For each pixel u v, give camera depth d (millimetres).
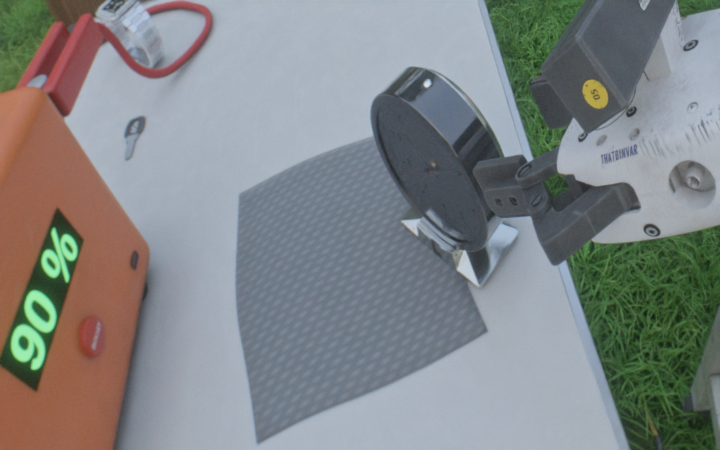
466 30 589
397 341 360
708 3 1798
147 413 308
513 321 374
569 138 262
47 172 273
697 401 890
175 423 306
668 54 244
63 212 281
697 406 898
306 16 608
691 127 216
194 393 321
